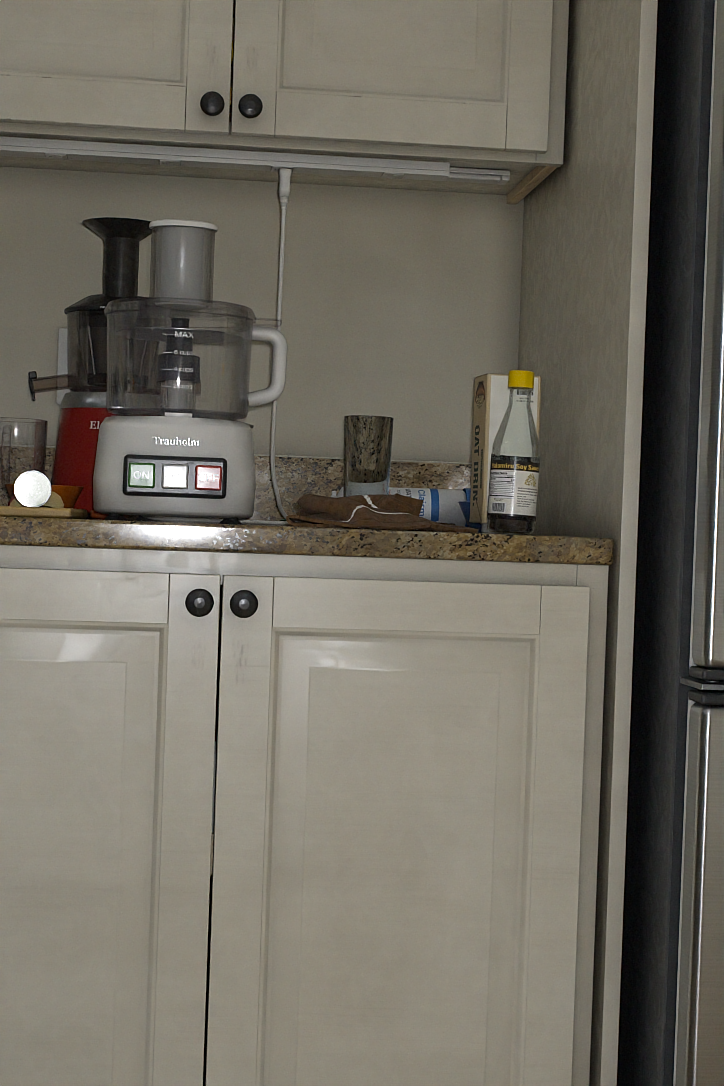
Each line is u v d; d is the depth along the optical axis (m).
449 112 2.336
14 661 1.962
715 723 1.858
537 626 2.024
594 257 2.210
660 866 1.987
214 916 1.989
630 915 2.106
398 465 2.648
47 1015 1.972
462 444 2.678
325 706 2.000
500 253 2.680
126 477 2.093
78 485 2.395
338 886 2.005
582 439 2.241
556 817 2.030
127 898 1.982
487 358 2.680
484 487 2.221
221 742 1.987
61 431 2.431
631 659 2.036
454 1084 2.023
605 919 2.043
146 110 2.293
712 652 1.857
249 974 1.995
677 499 1.970
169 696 1.980
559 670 2.027
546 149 2.350
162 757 1.981
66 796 1.970
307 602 1.995
